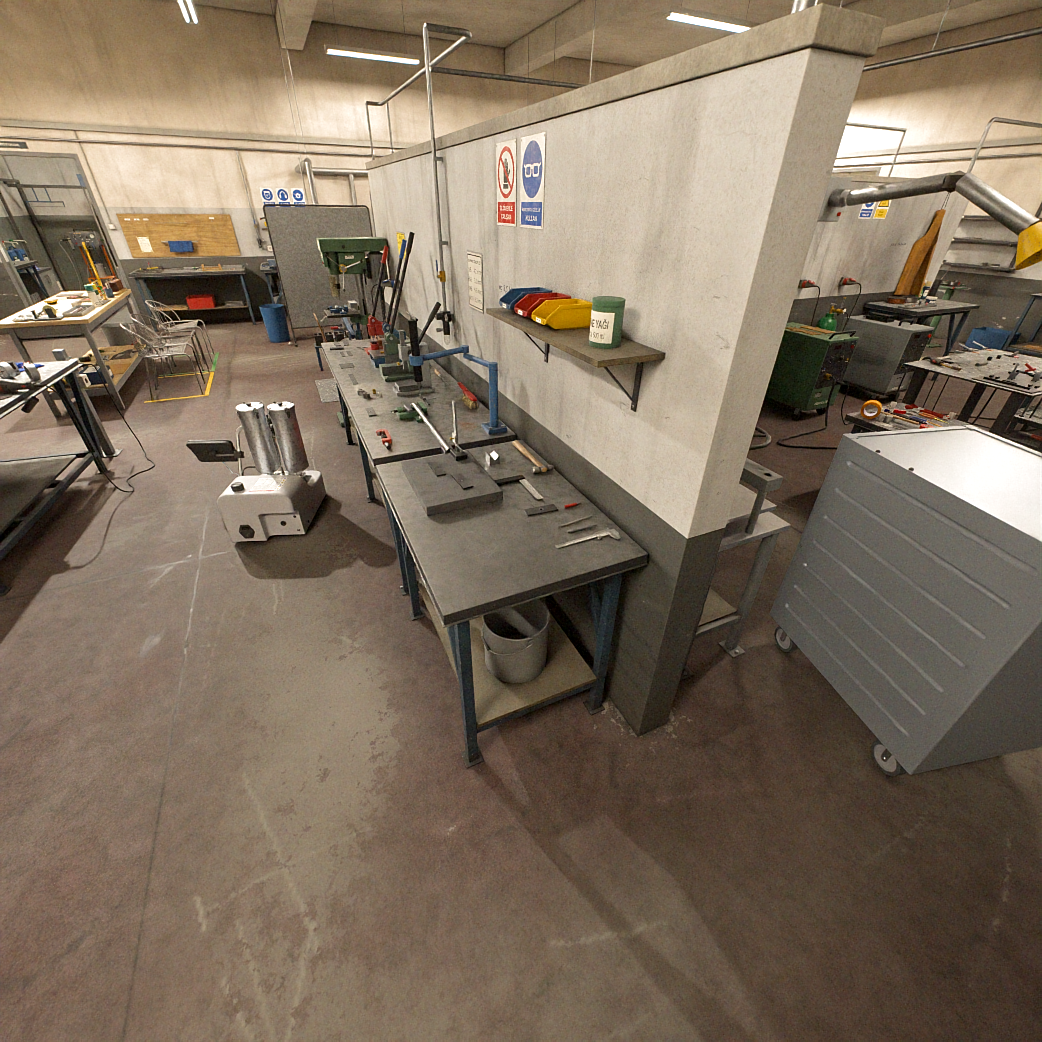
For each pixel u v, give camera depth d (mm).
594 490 1834
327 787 1777
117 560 2875
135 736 1935
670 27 7298
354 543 3049
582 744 1931
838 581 1931
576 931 1434
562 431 1964
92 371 4793
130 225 7528
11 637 2362
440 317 2891
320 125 7880
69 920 1440
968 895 1522
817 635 2069
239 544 3025
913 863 1594
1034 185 6792
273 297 8336
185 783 1782
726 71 978
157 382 5523
